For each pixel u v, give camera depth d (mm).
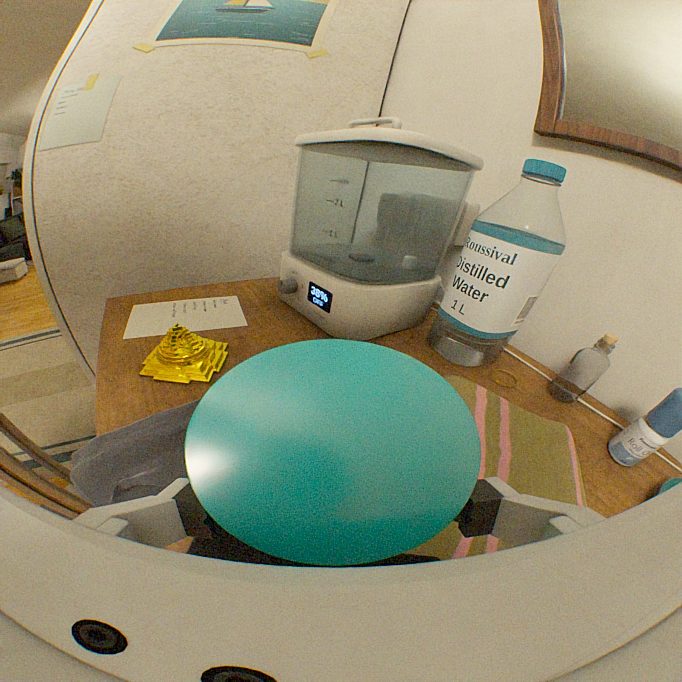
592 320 295
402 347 337
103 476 135
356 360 86
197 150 347
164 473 148
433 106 345
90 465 133
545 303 342
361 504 62
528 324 371
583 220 265
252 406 73
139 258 423
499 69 218
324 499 62
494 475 172
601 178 223
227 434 68
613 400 287
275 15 156
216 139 347
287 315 369
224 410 71
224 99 297
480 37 179
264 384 77
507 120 272
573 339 321
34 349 1220
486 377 304
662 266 207
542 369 333
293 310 383
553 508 54
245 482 62
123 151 286
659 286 216
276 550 52
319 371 82
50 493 229
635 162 177
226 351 286
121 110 228
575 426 244
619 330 269
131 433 165
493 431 205
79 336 441
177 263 468
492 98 265
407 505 63
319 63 297
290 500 61
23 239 2284
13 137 1292
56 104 140
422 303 351
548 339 351
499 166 320
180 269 478
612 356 282
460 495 66
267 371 80
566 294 315
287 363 82
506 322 271
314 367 82
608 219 240
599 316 286
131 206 357
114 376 227
